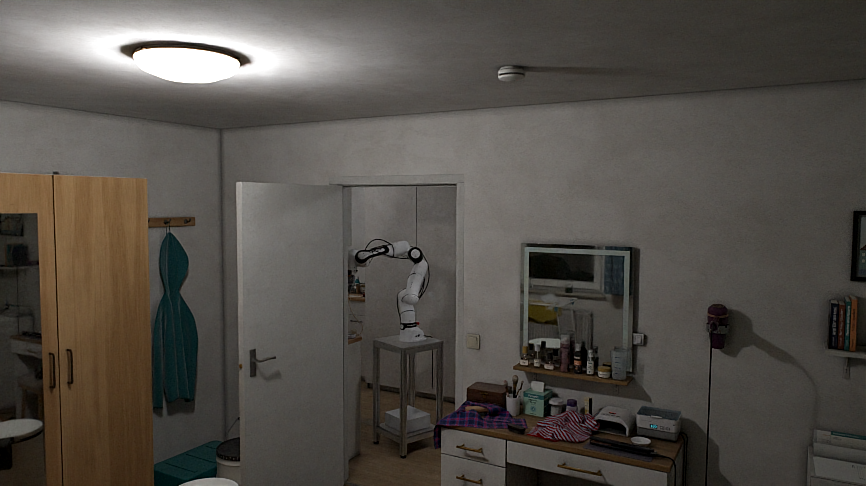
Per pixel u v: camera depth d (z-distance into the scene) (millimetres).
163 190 4153
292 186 3639
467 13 1754
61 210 2987
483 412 3304
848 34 1954
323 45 2117
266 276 3481
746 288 2913
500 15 1771
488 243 3548
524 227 3436
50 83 2818
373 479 4272
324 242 3907
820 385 2787
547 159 3352
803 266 2796
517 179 3442
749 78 2643
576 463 2873
